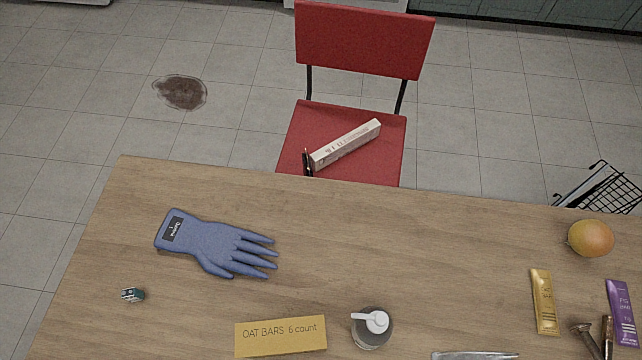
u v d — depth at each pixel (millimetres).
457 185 1696
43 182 1713
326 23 1090
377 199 834
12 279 1491
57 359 675
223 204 829
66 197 1674
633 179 1708
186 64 2082
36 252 1547
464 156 1773
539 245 779
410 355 677
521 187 1690
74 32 2223
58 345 687
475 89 1982
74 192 1687
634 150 1788
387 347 684
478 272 752
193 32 2214
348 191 844
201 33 2209
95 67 2076
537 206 823
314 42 1151
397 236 791
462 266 758
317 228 800
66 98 1965
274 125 1869
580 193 1673
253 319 709
